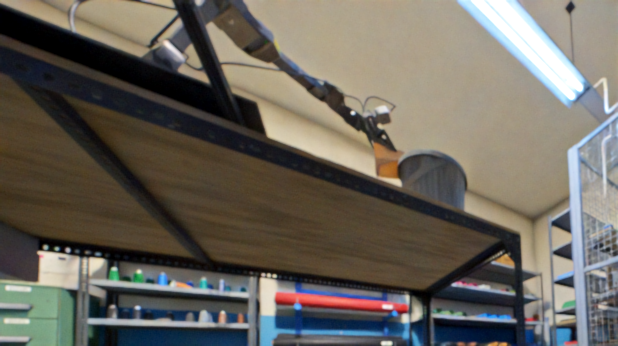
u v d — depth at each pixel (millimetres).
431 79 2397
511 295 3632
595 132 1876
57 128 464
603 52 2241
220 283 2064
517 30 1453
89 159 534
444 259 1143
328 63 2235
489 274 3831
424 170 843
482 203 4145
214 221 775
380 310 2714
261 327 2402
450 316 2883
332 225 826
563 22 2027
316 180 622
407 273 1304
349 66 2264
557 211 4454
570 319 3619
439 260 1152
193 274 2156
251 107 475
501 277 3998
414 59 2233
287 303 2238
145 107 418
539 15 1980
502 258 3727
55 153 516
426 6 1902
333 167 582
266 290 2439
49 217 721
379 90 2474
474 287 3112
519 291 956
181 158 541
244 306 2338
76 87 398
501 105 2673
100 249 907
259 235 868
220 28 654
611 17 2010
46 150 508
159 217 736
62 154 519
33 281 809
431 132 2953
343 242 944
